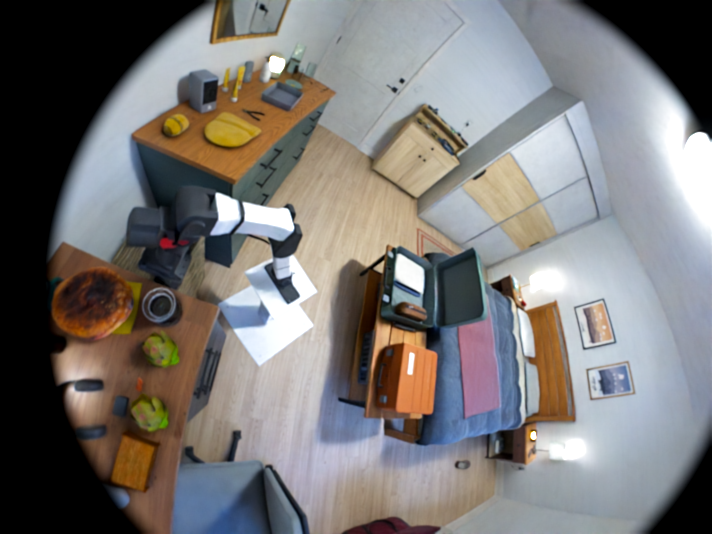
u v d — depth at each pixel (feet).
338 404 4.640
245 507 1.744
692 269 2.380
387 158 7.822
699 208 1.636
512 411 6.025
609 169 4.890
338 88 6.004
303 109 3.049
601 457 4.594
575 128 4.498
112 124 0.848
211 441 2.691
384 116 7.026
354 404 4.016
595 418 5.410
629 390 4.779
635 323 5.337
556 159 5.755
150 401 1.046
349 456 4.276
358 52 4.785
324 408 4.396
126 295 1.046
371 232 7.236
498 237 10.221
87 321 0.755
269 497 1.725
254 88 2.430
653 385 4.158
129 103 0.894
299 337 4.621
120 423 0.892
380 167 8.245
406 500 4.604
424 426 4.184
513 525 4.471
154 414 1.000
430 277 5.379
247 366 3.673
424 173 8.332
